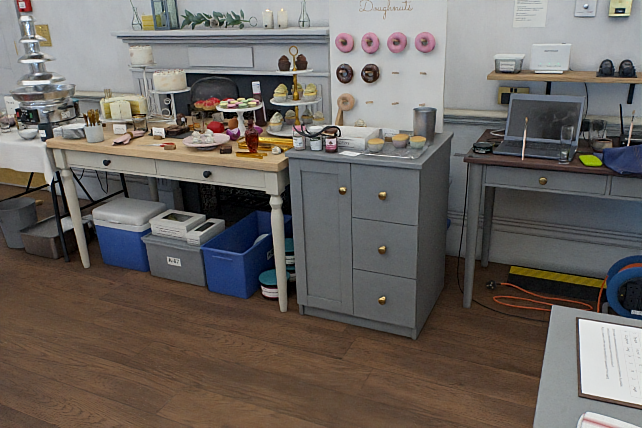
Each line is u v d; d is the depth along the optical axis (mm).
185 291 2952
